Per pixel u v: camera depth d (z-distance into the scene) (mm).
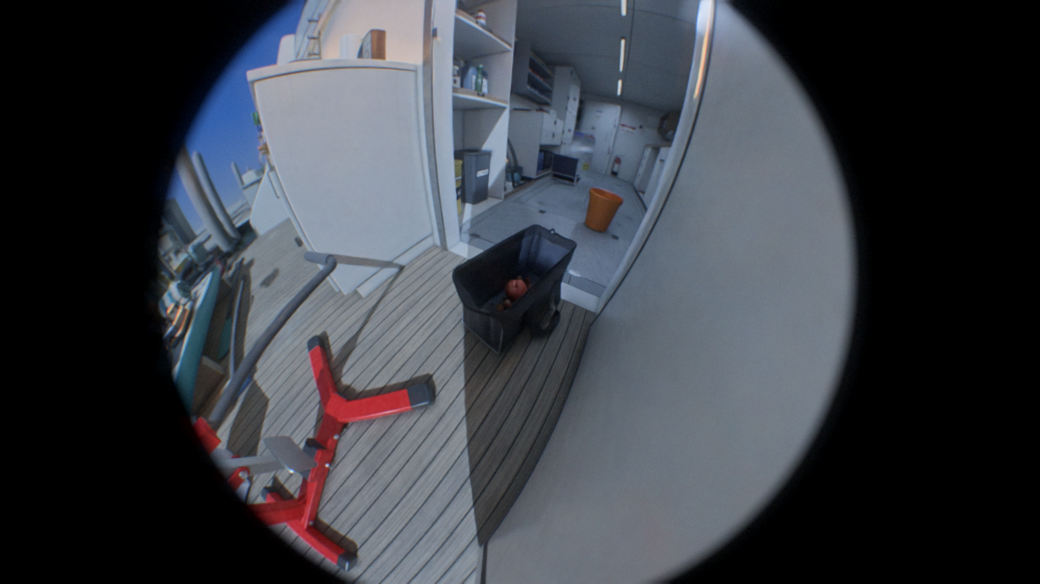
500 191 1449
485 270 604
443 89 455
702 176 150
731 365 61
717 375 70
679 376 111
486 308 688
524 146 1768
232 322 336
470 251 952
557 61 1419
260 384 249
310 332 491
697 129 153
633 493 64
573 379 479
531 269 847
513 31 552
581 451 187
